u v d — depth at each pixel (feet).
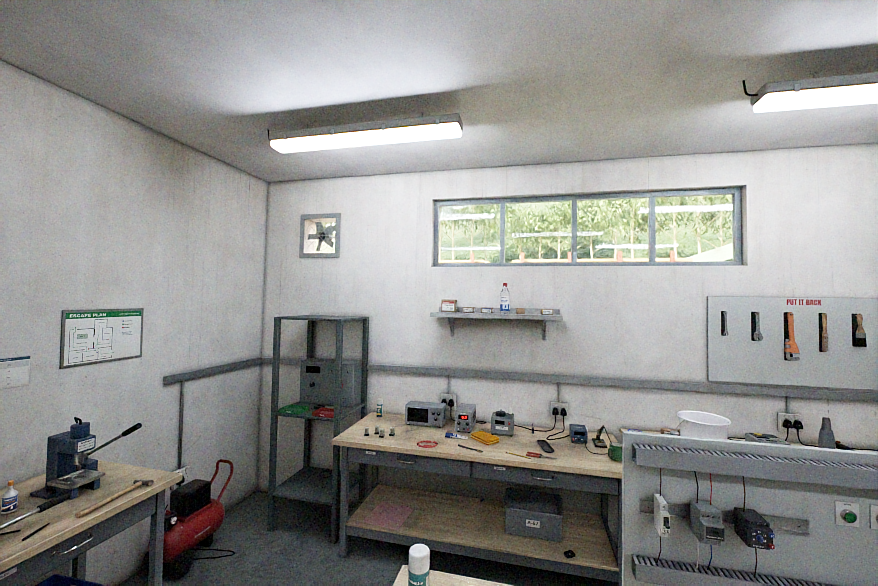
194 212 9.432
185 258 9.196
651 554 3.211
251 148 9.334
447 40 5.342
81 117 7.014
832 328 8.350
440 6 4.723
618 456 7.705
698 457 3.043
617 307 9.474
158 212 8.511
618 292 9.484
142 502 6.111
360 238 11.217
